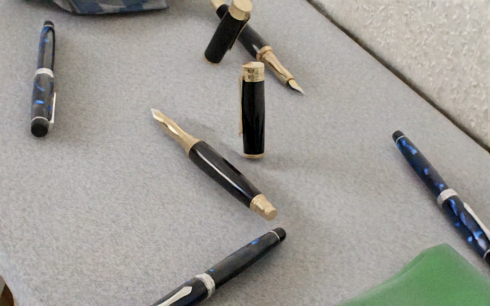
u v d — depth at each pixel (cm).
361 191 70.6
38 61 73.1
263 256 61.7
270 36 86.1
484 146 83.2
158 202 64.9
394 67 90.2
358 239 66.2
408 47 88.4
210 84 77.8
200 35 83.7
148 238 61.9
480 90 82.6
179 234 62.8
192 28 84.3
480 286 62.5
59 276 57.7
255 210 64.8
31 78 73.3
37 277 57.4
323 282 62.0
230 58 81.7
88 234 61.0
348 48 87.3
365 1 91.9
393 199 70.7
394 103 81.4
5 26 78.3
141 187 65.8
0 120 68.4
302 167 71.5
